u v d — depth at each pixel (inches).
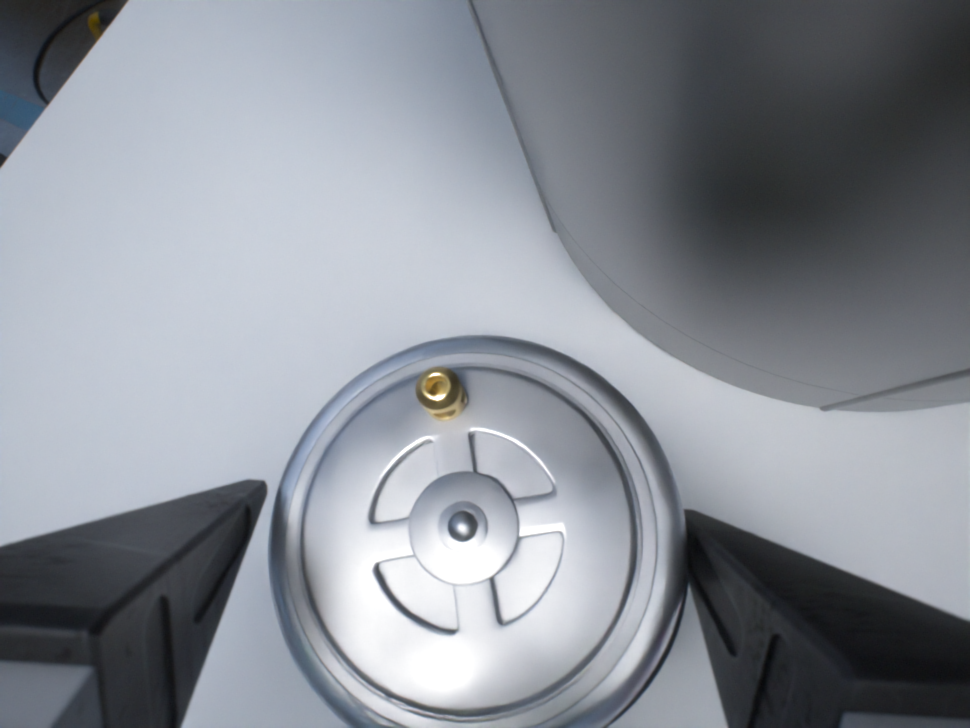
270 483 9.58
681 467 9.03
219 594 4.20
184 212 11.21
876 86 2.75
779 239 4.44
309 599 4.46
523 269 10.21
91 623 2.78
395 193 10.88
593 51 3.96
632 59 3.69
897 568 8.36
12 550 3.42
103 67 12.43
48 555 3.39
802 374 7.28
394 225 10.69
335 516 4.59
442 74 11.53
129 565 3.34
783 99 3.14
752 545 4.42
